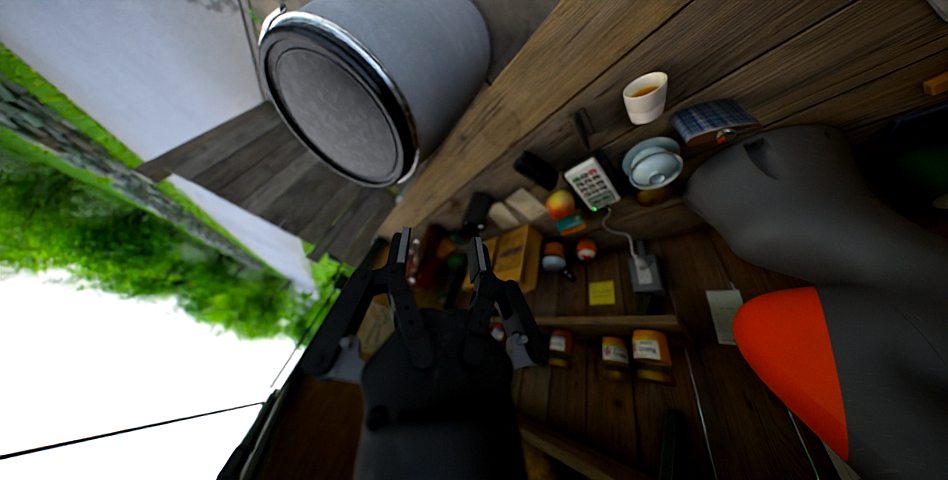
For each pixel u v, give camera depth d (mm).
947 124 252
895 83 248
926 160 277
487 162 592
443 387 94
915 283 191
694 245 543
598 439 477
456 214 845
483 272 157
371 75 390
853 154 320
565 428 543
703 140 306
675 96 343
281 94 482
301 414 824
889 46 228
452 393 93
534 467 429
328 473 815
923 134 267
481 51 780
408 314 107
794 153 305
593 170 448
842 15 223
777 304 263
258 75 1495
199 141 1338
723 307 435
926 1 198
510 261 728
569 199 552
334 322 97
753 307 286
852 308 208
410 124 488
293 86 455
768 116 321
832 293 230
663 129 390
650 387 459
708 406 376
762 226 311
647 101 317
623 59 327
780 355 235
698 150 398
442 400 90
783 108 307
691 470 348
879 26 220
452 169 652
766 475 290
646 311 445
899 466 149
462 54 636
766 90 298
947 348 159
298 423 810
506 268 725
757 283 412
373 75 394
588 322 490
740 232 342
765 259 323
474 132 526
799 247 277
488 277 147
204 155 1327
